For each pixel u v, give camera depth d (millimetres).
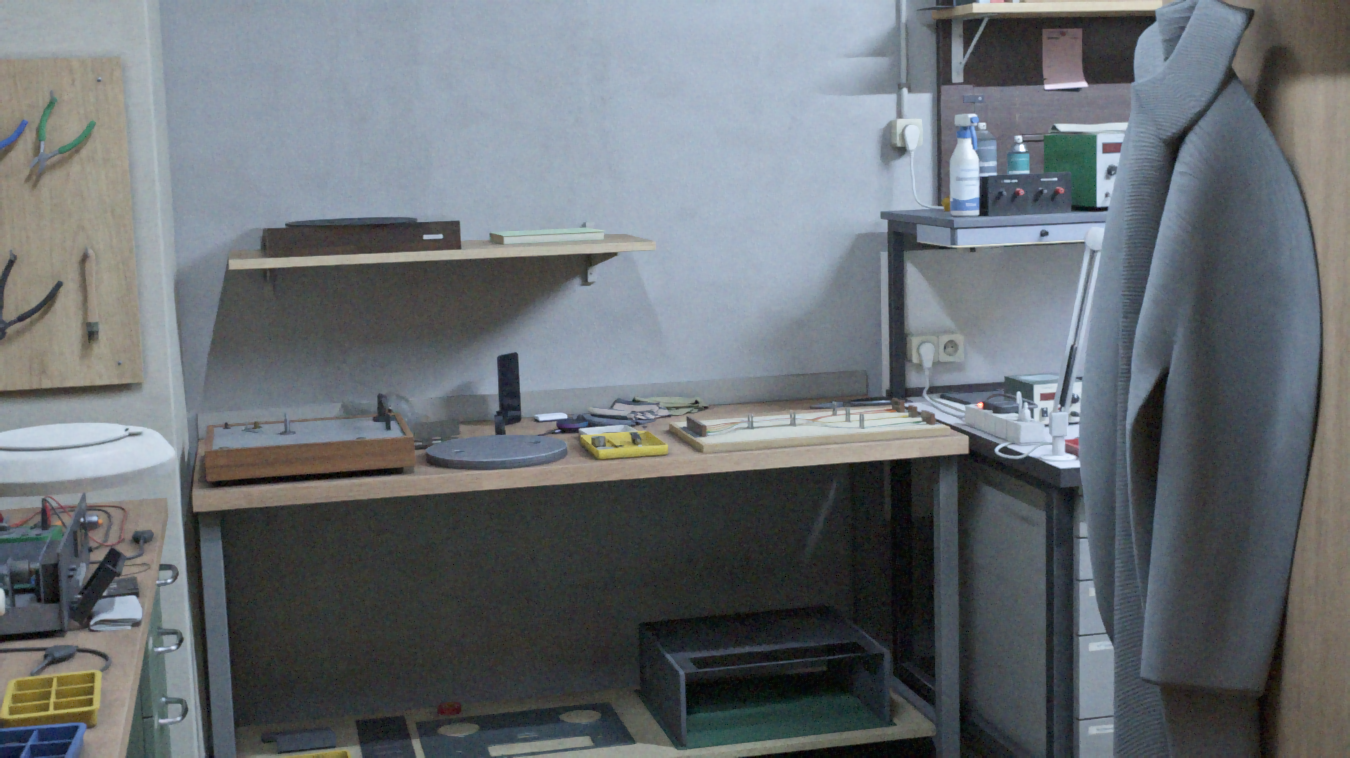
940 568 3853
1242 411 2005
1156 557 2009
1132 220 2009
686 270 4259
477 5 4067
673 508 4326
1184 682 2014
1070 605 3504
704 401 4292
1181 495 1991
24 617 2426
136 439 1756
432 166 4088
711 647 4012
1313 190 1914
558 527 4264
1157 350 1988
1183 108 1978
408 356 4129
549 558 4268
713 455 3653
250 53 3964
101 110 3270
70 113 3258
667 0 4168
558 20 4114
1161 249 1984
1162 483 2000
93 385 3327
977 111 4363
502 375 4068
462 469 3574
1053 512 3474
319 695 4179
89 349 3317
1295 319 1953
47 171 3261
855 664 4139
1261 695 2027
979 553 3952
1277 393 1987
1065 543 3485
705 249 4264
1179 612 2003
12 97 3231
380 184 4066
